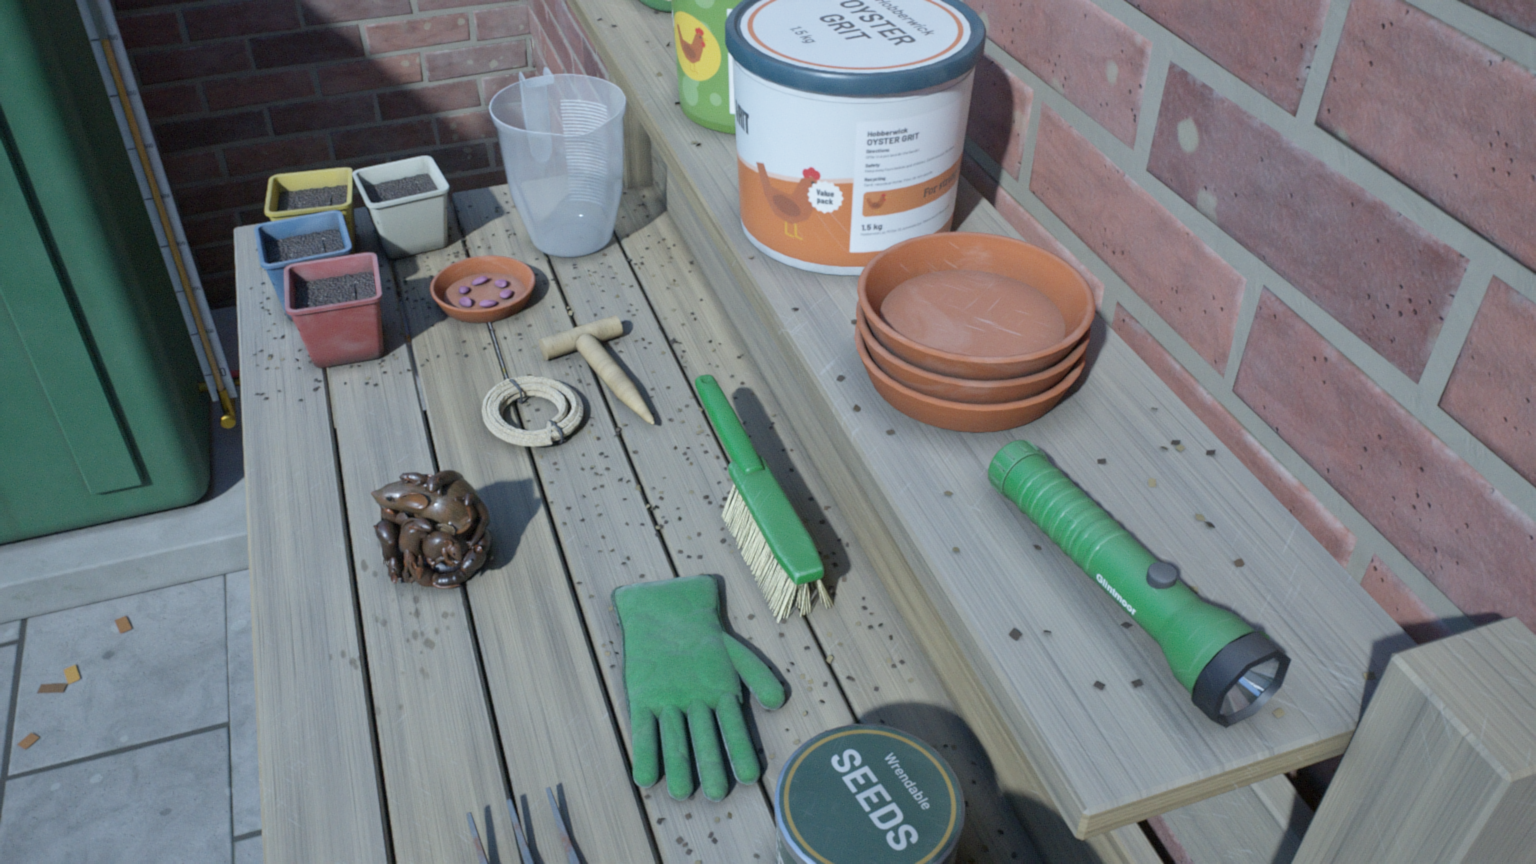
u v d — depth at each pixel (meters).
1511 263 0.475
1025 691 0.510
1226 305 0.643
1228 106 0.609
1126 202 0.709
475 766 0.976
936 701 1.026
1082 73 0.724
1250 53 0.585
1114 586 0.529
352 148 2.757
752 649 1.068
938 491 0.603
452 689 1.034
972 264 0.689
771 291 0.736
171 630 2.217
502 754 1.138
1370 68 0.516
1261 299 0.614
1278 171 0.585
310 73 2.634
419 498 1.085
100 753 2.018
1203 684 0.483
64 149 1.857
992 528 0.583
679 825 0.936
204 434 2.367
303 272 1.380
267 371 1.367
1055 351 0.604
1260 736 0.493
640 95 0.940
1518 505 0.495
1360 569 0.590
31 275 1.933
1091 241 0.753
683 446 1.272
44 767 1.996
